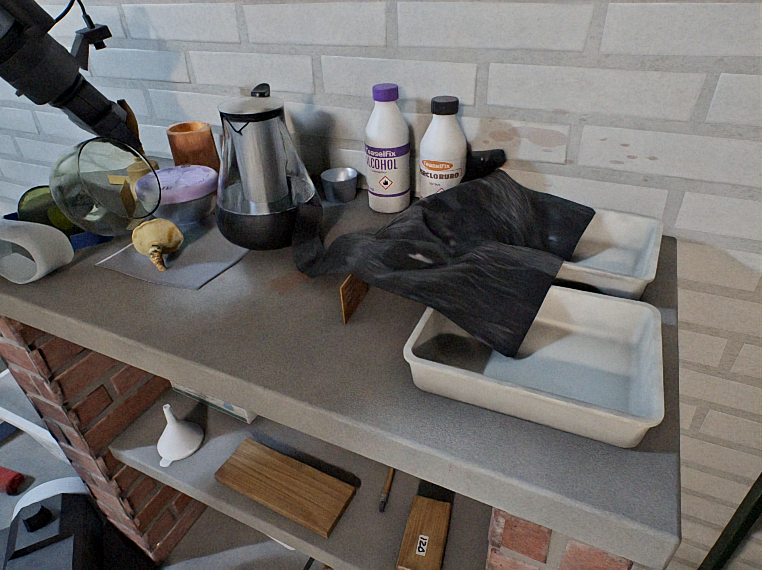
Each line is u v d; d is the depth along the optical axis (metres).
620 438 0.381
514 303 0.493
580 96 0.621
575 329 0.506
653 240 0.577
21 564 0.992
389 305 0.562
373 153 0.708
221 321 0.551
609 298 0.481
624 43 0.571
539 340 0.497
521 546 0.466
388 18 0.674
